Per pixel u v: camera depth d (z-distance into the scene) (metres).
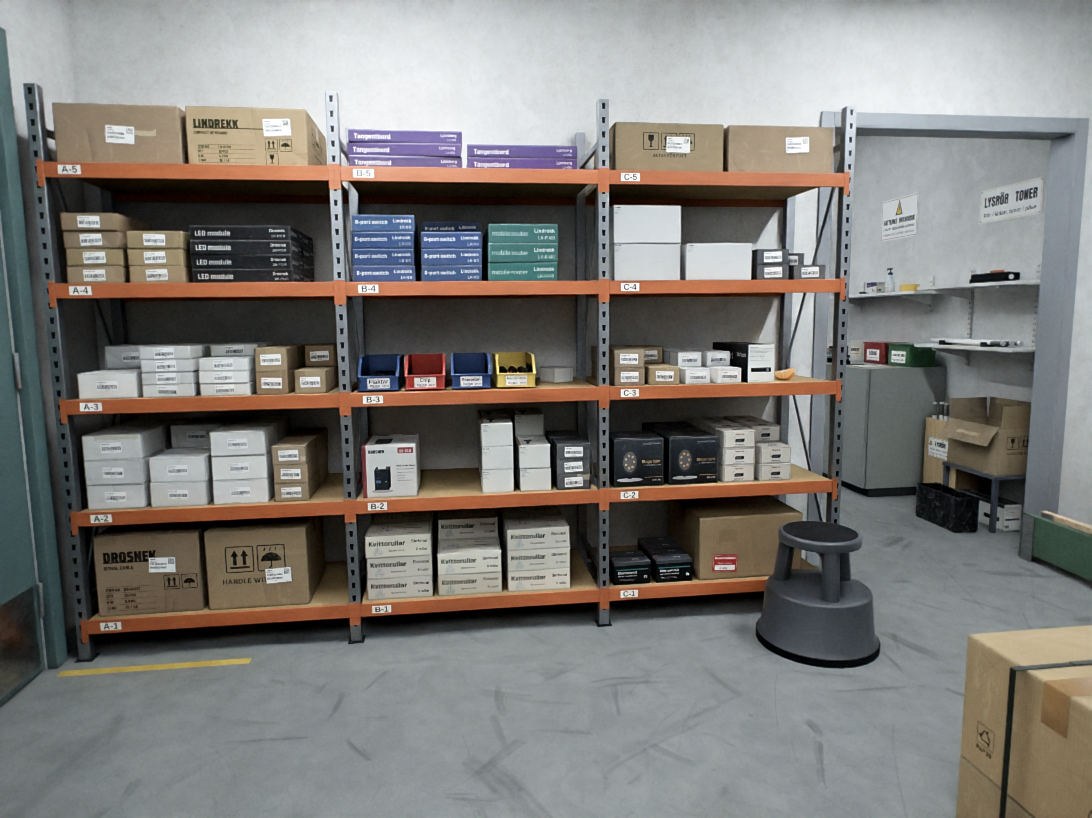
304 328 2.956
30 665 2.360
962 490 4.182
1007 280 3.820
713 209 3.118
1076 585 3.095
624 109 3.016
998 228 4.113
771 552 2.839
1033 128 3.252
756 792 1.778
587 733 2.039
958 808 1.323
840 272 2.703
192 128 2.379
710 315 3.174
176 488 2.512
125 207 2.812
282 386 2.516
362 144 2.456
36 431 2.370
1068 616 2.782
